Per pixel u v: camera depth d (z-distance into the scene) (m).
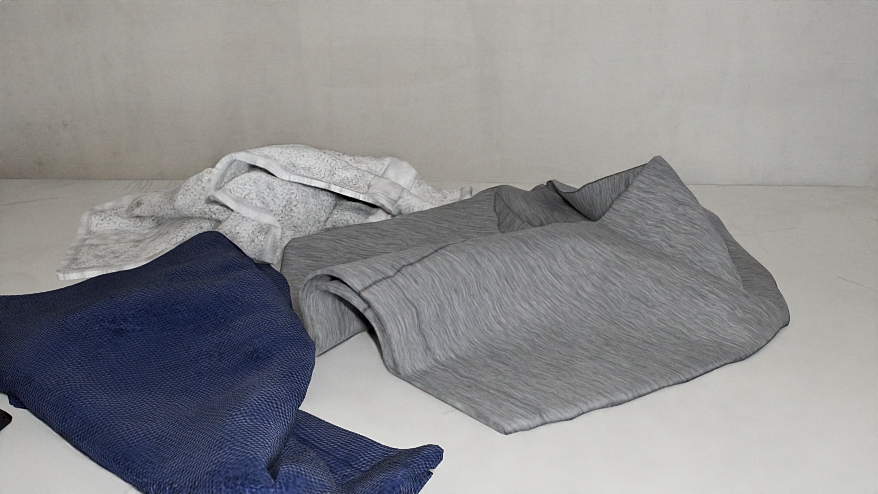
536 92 0.664
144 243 0.544
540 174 0.690
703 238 0.448
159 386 0.352
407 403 0.361
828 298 0.458
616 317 0.416
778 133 0.660
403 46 0.660
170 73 0.685
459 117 0.678
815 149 0.662
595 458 0.320
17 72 0.696
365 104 0.680
